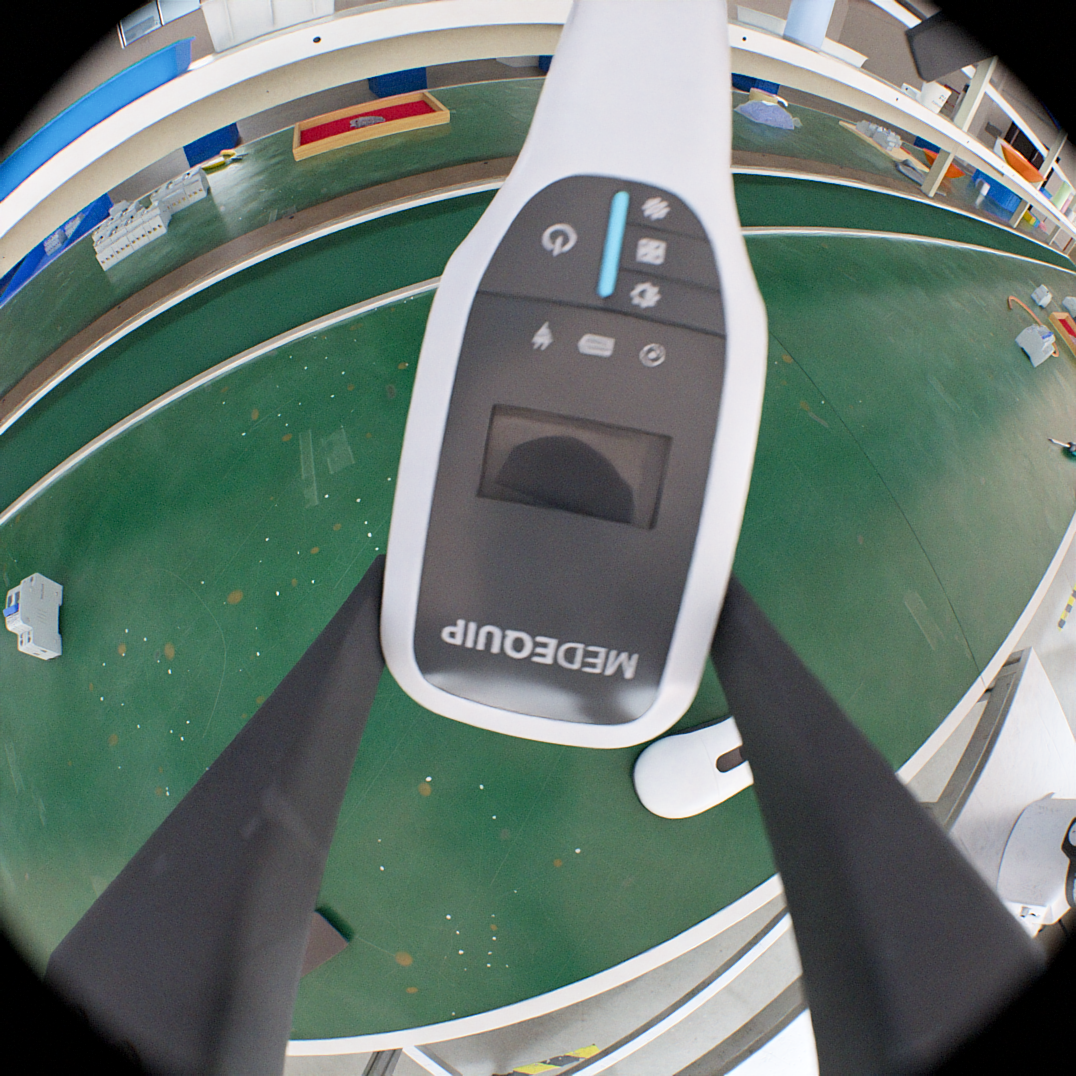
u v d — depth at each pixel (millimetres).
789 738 60
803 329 521
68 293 569
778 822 58
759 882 289
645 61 65
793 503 419
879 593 387
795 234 629
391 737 328
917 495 434
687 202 71
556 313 78
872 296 581
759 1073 195
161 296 507
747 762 74
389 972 251
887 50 4851
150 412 434
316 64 336
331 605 364
